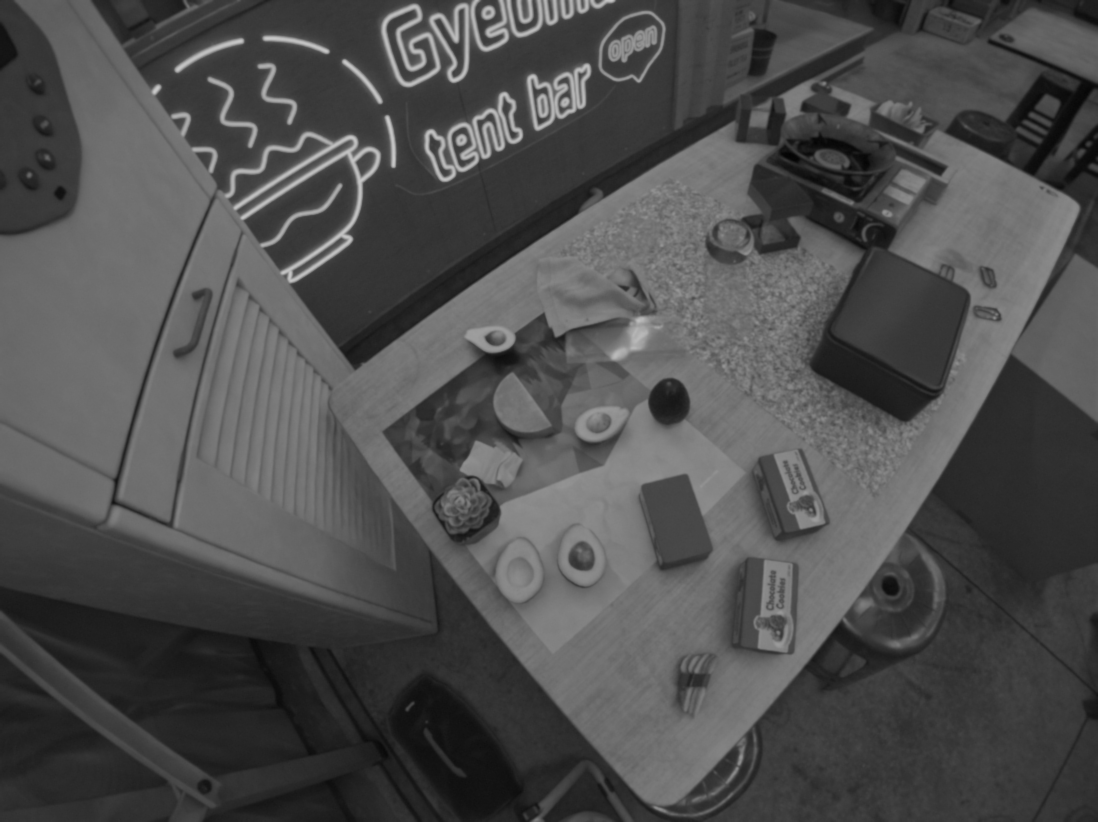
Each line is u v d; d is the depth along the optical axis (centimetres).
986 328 81.8
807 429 76.7
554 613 68.0
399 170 138.6
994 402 103.6
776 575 61.9
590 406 84.0
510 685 129.6
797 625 62.5
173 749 126.5
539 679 63.7
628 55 163.7
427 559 141.5
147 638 146.2
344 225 138.5
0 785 70.4
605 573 70.0
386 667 135.4
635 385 85.0
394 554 116.0
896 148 106.4
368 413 89.3
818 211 97.1
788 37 261.4
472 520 68.8
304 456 84.6
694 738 57.4
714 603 65.8
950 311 72.4
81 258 40.4
